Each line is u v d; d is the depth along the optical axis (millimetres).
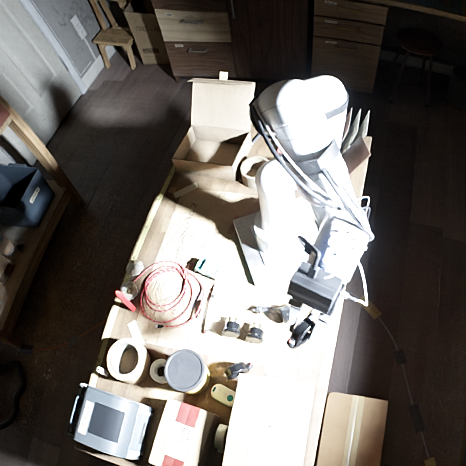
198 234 1033
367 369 1826
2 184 1723
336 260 602
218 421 881
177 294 974
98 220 2008
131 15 2128
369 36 1912
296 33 1960
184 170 1082
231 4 1767
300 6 1778
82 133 2241
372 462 1472
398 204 2134
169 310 956
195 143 1139
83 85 2345
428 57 2433
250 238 1017
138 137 2228
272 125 528
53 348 1750
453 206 2159
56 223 1866
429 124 2379
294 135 515
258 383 811
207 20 1906
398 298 1949
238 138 1115
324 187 546
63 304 1833
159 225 1038
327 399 1543
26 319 1790
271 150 497
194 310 963
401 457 1704
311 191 516
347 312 1910
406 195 2159
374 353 1852
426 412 1776
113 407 730
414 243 2058
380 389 1799
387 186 2171
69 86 2236
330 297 540
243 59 2188
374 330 1888
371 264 2001
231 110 1038
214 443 819
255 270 988
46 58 2017
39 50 1970
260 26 1930
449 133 2365
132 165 2147
